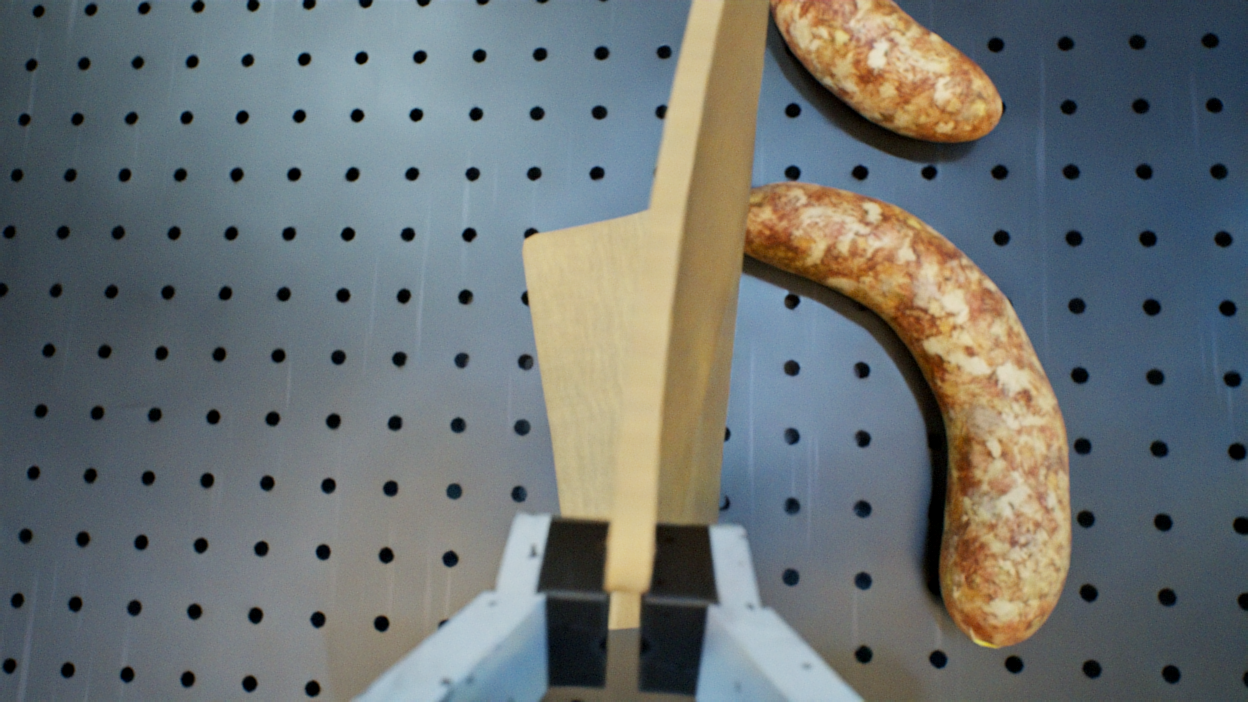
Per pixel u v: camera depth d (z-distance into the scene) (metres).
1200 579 0.216
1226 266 0.226
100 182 0.270
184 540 0.250
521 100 0.256
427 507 0.243
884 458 0.230
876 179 0.240
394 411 0.248
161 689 0.244
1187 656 0.214
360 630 0.240
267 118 0.266
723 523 0.232
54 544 0.254
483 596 0.079
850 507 0.229
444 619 0.238
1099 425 0.224
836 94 0.233
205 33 0.273
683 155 0.076
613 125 0.252
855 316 0.236
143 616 0.248
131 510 0.253
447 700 0.067
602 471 0.231
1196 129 0.232
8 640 0.252
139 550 0.251
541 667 0.084
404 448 0.246
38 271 0.268
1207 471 0.220
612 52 0.255
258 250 0.260
